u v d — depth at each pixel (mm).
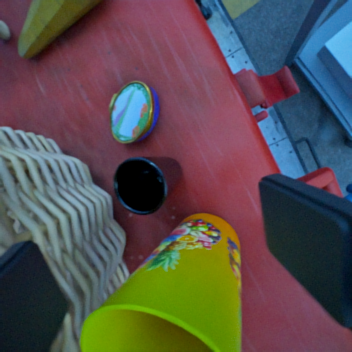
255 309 213
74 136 234
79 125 230
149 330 148
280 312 206
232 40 666
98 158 231
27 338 56
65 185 168
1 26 226
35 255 67
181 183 209
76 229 149
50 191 149
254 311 214
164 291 97
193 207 210
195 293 100
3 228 93
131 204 162
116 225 215
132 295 96
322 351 202
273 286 202
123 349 127
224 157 191
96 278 147
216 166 195
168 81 192
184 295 97
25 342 56
